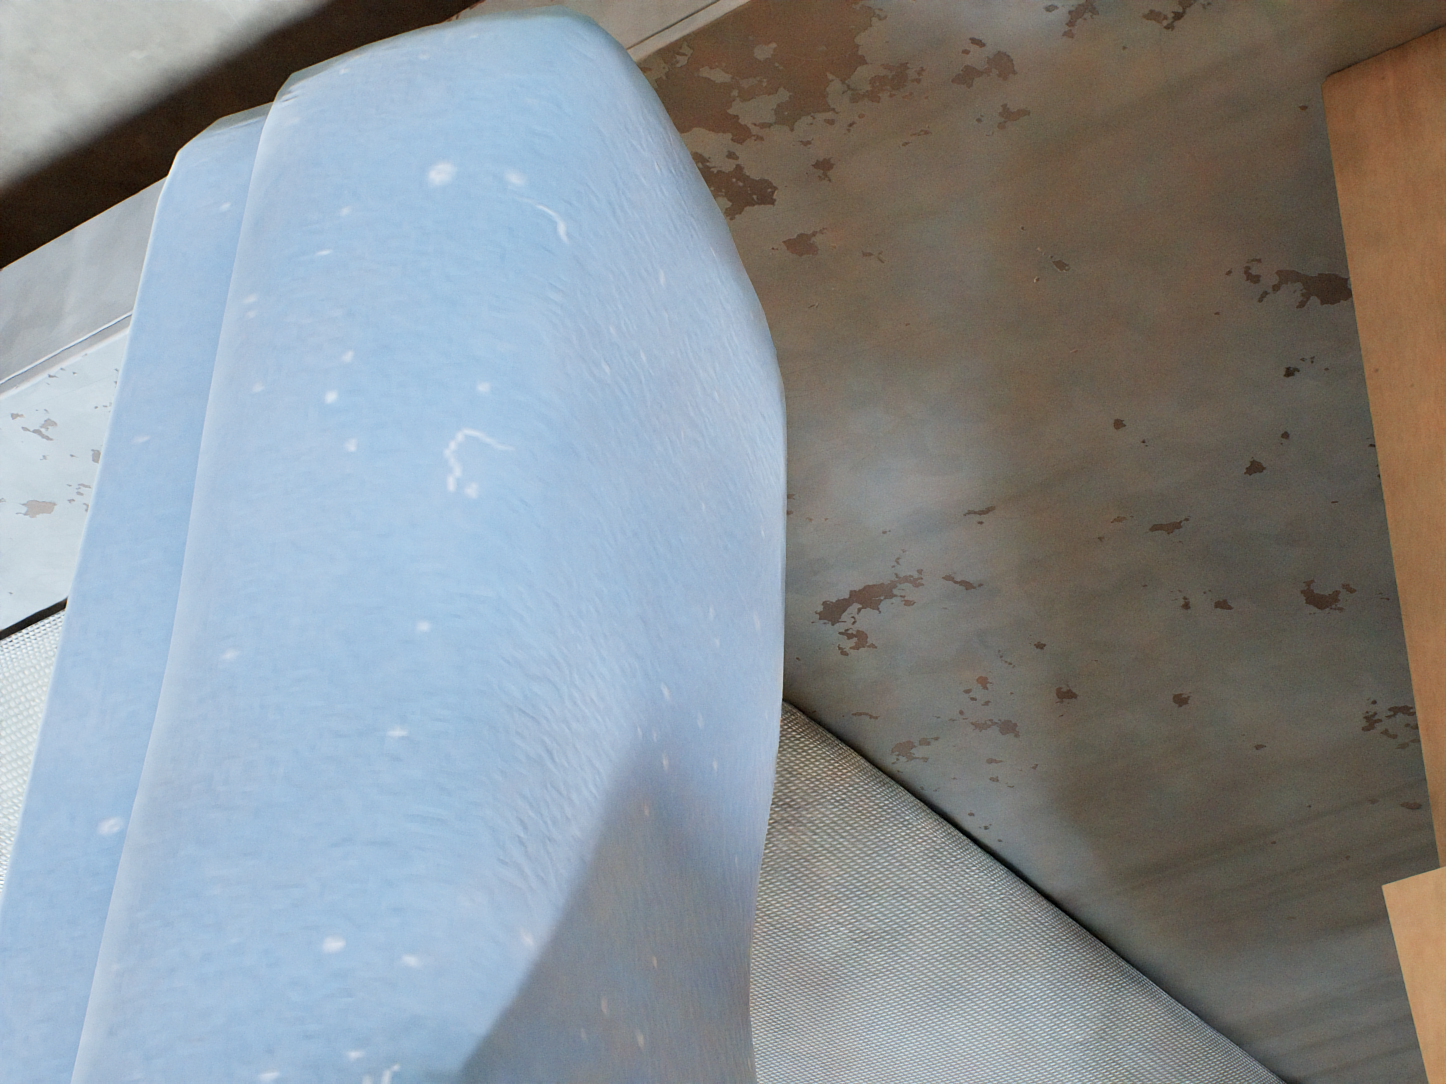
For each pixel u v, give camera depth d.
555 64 0.076
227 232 0.075
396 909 0.058
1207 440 0.554
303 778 0.061
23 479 0.566
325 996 0.057
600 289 0.072
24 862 0.063
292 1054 0.056
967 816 0.659
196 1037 0.057
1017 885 0.675
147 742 0.064
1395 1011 0.728
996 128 0.490
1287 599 0.593
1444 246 0.446
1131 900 0.687
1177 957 0.708
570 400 0.069
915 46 0.475
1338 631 0.602
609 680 0.067
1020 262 0.515
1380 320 0.446
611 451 0.070
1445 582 0.415
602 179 0.075
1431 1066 0.352
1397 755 0.638
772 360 0.085
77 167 0.772
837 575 0.588
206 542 0.067
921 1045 0.730
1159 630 0.602
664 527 0.072
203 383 0.071
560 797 0.063
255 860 0.060
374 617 0.064
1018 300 0.523
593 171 0.074
